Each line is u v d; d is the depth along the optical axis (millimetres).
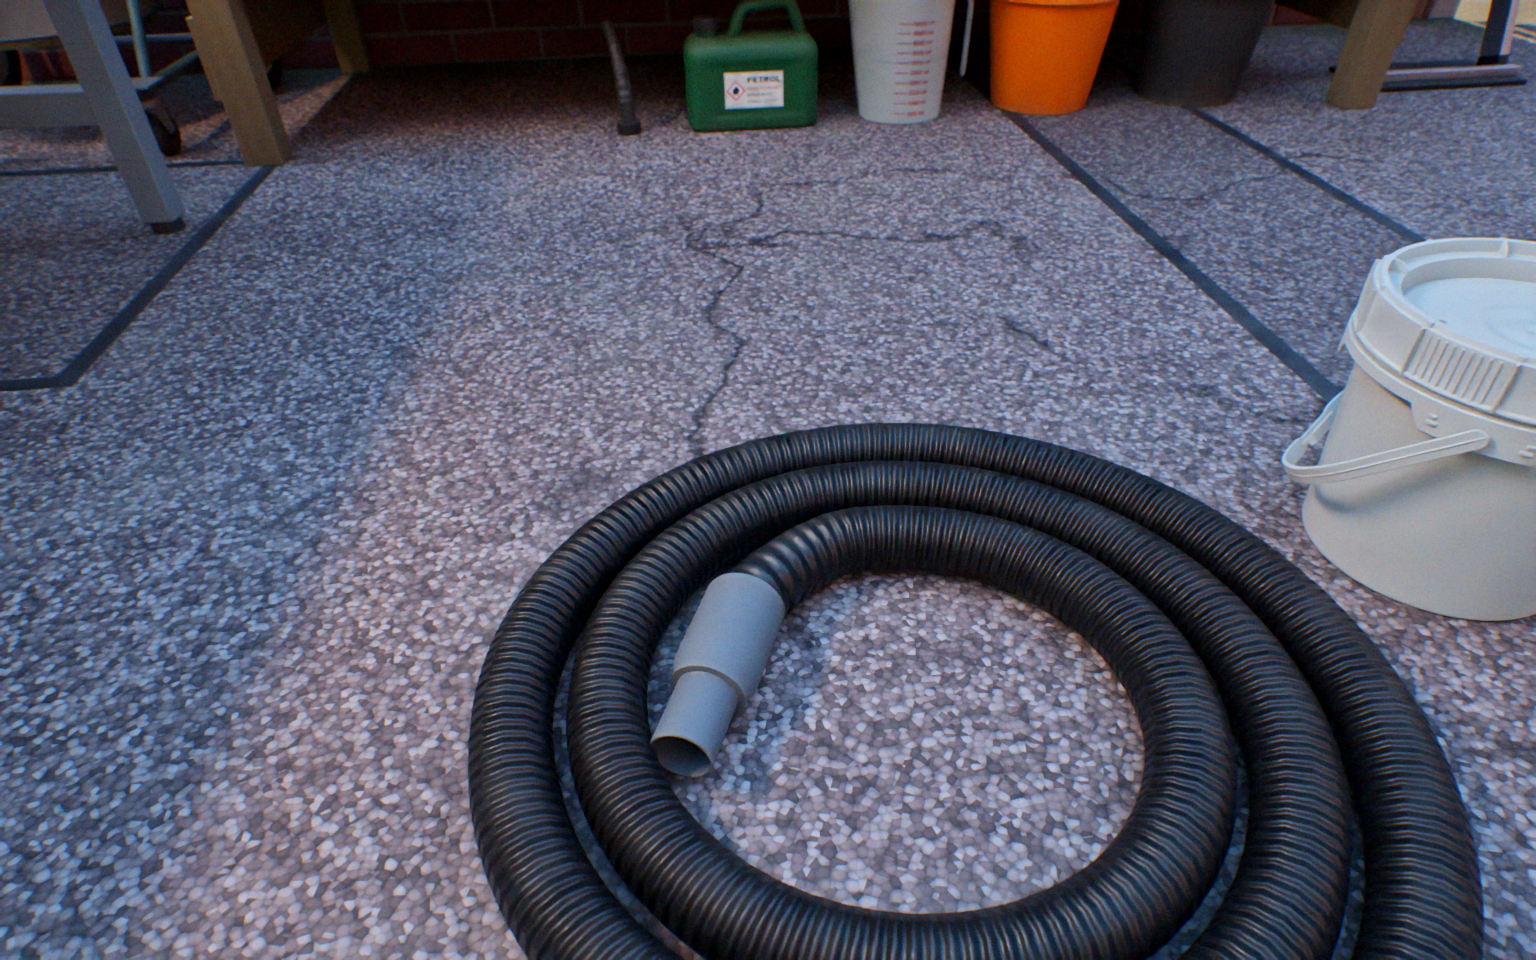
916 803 658
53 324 1281
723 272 1377
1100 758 686
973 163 1745
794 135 1902
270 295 1342
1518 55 2316
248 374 1161
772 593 751
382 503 946
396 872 624
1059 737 701
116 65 1399
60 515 940
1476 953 519
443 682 755
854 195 1622
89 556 889
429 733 715
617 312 1279
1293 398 1073
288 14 2077
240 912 603
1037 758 687
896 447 921
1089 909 533
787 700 734
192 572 868
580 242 1477
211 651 787
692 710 656
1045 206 1564
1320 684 691
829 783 673
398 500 950
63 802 672
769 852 630
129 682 761
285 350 1209
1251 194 1591
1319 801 586
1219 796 594
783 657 770
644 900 569
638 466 990
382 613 820
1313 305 1258
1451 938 517
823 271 1373
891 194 1622
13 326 1278
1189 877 555
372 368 1168
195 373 1166
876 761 687
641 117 2025
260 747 707
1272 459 979
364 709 735
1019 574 788
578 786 629
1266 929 523
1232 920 536
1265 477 954
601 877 618
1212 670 709
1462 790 659
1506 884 603
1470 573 759
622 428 1048
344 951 582
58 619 821
